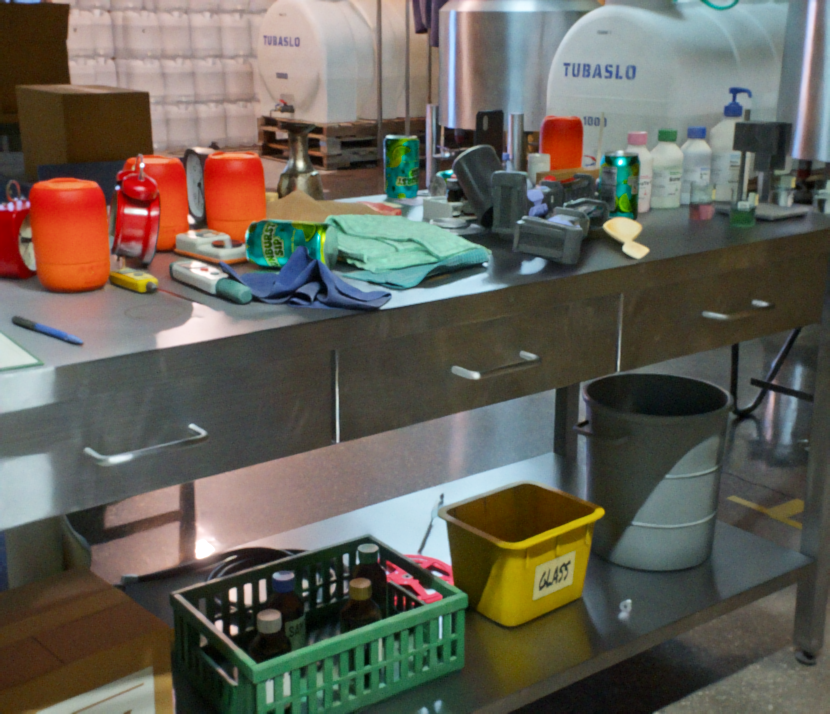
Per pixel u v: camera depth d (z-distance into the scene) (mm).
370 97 9563
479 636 1927
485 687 1784
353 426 1472
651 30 6114
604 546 2189
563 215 1754
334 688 1765
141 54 10036
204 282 1485
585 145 6540
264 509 2956
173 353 1261
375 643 1702
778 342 4478
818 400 2152
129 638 1527
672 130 2121
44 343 1266
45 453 1232
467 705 1739
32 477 1229
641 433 2077
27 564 1815
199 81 10423
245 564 2153
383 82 9511
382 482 3126
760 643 2356
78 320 1360
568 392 2664
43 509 1244
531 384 1651
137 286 1484
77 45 9695
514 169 7678
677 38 6118
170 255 1724
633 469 2104
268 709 1615
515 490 2117
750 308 1920
